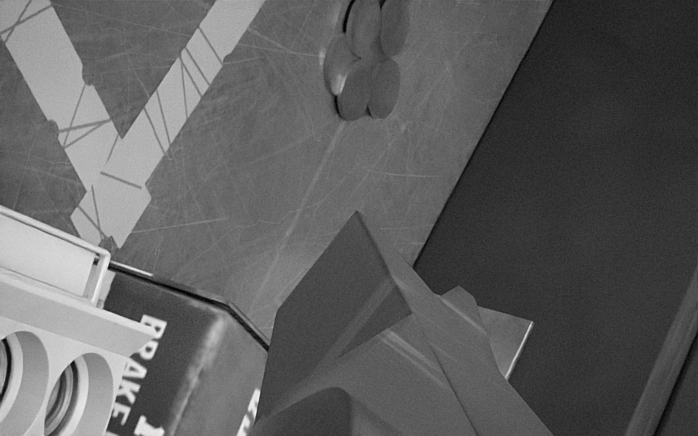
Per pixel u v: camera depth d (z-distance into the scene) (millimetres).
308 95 581
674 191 667
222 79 533
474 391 101
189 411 455
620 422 610
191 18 512
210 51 523
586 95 709
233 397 472
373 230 122
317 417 60
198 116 525
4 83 444
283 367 121
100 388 408
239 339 469
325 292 121
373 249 118
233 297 565
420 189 672
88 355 403
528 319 648
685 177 669
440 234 684
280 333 125
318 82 585
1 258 385
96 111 480
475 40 688
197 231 538
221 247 552
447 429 90
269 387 121
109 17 477
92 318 385
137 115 498
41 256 397
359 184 626
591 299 646
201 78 522
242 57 540
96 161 485
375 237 120
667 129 687
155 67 501
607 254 657
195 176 531
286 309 126
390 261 117
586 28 733
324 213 608
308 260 604
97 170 486
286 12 558
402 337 100
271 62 556
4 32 440
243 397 477
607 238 661
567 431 613
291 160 580
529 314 649
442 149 682
